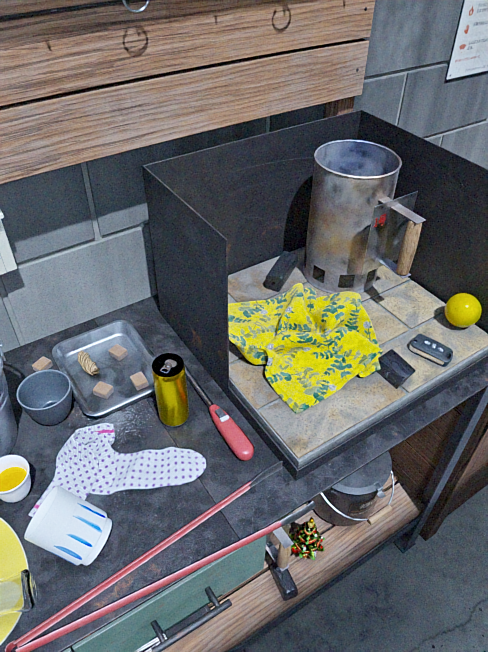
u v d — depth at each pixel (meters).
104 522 0.712
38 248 0.965
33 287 1.007
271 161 1.046
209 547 0.754
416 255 1.121
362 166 1.075
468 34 1.248
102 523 0.708
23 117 0.746
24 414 0.927
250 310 1.062
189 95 0.871
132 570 0.726
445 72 1.293
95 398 0.951
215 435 0.899
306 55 0.950
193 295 0.916
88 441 0.853
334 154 1.057
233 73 0.891
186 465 0.845
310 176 1.130
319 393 0.903
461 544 1.569
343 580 1.491
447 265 1.058
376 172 1.065
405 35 1.151
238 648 1.186
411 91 1.266
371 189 0.944
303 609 1.432
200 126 0.917
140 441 0.888
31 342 1.061
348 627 1.397
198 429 0.908
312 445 0.832
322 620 1.411
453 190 0.978
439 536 1.588
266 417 0.872
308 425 0.861
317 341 0.936
